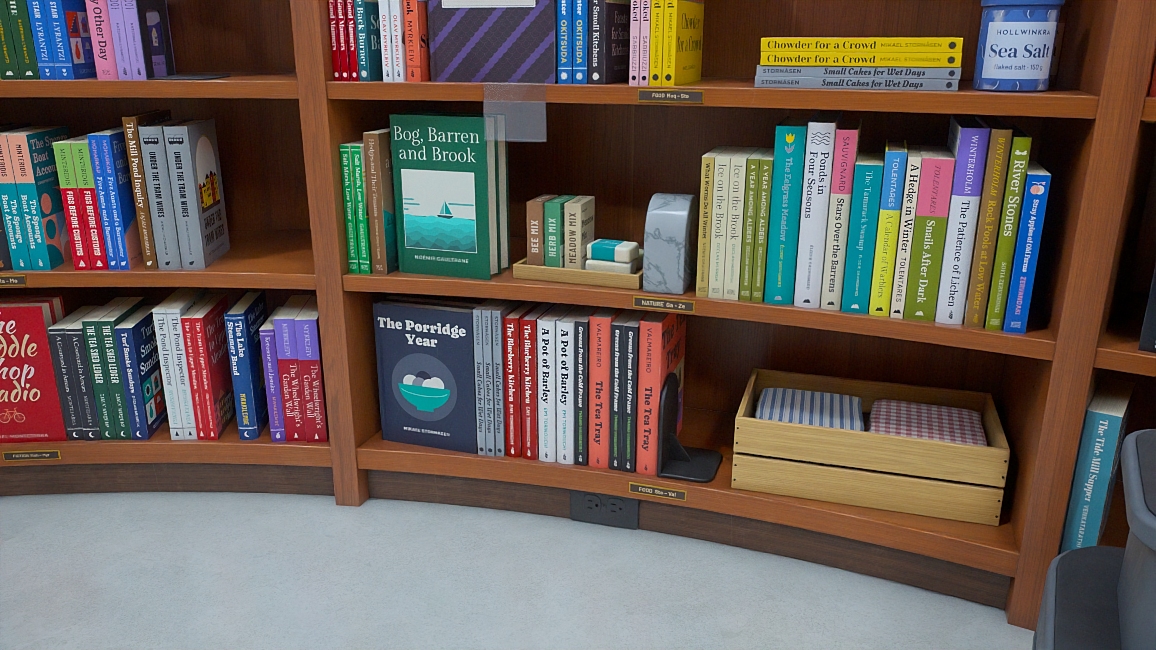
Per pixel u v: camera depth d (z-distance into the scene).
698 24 1.325
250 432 1.516
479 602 1.262
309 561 1.360
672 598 1.272
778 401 1.442
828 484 1.313
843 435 1.284
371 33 1.303
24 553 1.381
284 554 1.378
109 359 1.476
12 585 1.301
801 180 1.199
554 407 1.415
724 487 1.363
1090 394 1.127
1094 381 1.141
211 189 1.478
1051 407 1.118
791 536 1.359
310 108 1.318
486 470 1.459
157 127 1.365
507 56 1.270
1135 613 0.818
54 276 1.416
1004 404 1.420
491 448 1.459
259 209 1.703
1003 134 1.079
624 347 1.349
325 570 1.337
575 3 1.222
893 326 1.183
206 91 1.328
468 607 1.251
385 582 1.308
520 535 1.430
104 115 1.629
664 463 1.406
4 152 1.368
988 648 1.170
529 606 1.253
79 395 1.492
